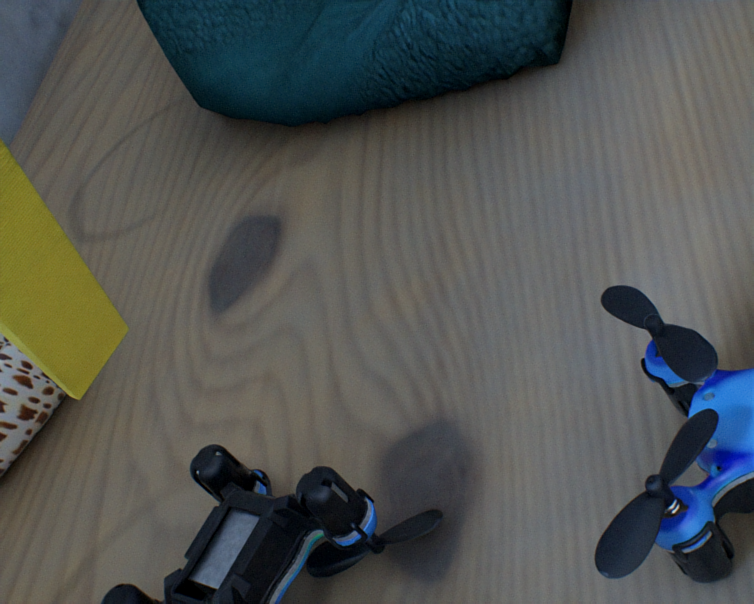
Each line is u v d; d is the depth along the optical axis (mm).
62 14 603
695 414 169
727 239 220
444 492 216
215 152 373
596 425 207
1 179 111
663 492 162
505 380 228
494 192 272
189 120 402
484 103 302
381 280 274
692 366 175
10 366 295
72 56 526
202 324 305
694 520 163
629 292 193
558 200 257
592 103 275
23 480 302
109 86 471
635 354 213
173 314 317
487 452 217
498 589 195
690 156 242
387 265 277
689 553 166
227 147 370
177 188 370
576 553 191
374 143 320
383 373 250
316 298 284
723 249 219
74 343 129
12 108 539
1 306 117
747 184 227
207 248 332
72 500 283
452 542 207
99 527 269
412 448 229
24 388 298
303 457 246
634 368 211
